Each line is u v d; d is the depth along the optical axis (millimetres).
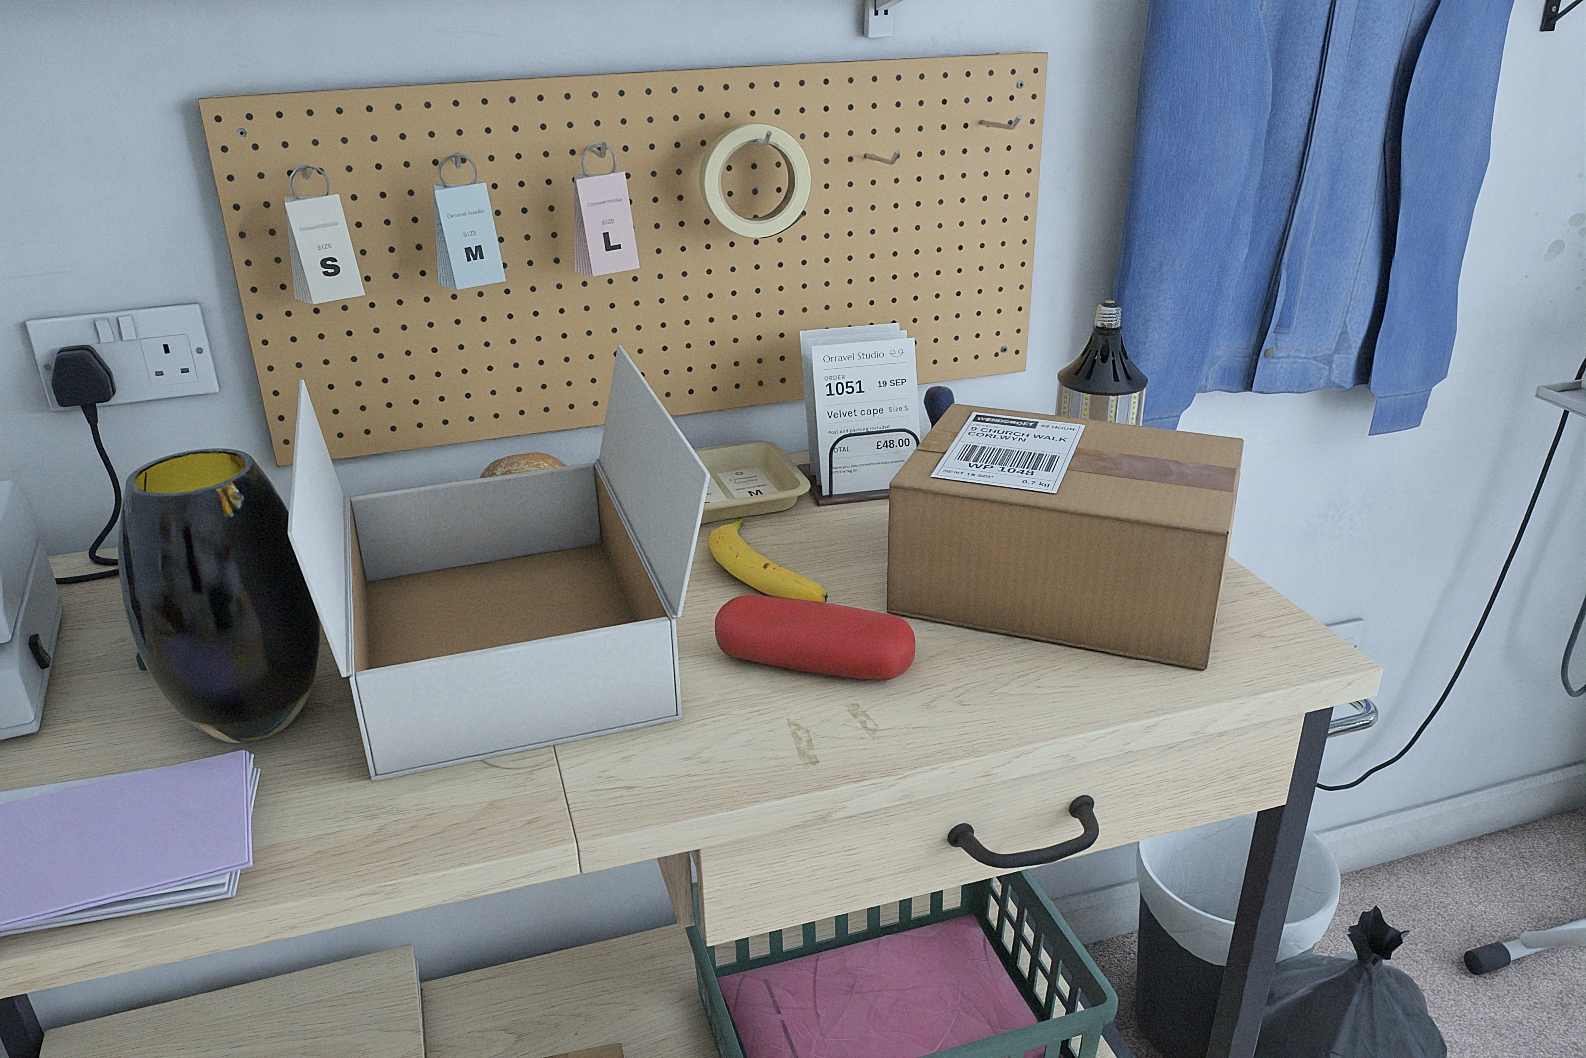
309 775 845
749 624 945
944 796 880
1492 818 2049
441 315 1163
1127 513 916
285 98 1044
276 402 1151
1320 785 1841
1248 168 1294
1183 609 926
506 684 838
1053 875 1793
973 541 969
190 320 1107
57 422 1117
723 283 1234
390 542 1075
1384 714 1866
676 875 867
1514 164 1492
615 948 1525
